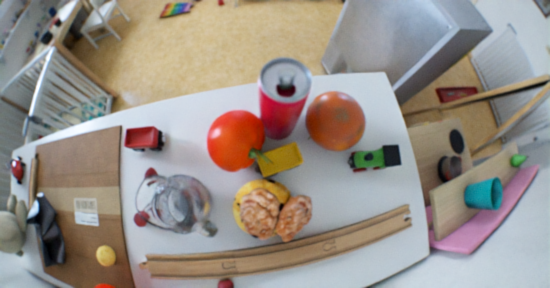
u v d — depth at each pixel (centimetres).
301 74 19.2
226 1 141.6
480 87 141.9
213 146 22.3
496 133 47.4
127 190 26.5
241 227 25.2
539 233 9.0
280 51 128.2
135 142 26.2
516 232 14.7
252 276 24.6
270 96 17.8
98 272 21.1
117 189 26.0
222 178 28.3
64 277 18.7
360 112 25.5
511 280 7.7
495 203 23.0
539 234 8.8
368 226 26.5
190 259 23.9
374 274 25.2
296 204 23.9
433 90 130.7
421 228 27.5
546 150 30.8
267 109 20.4
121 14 123.9
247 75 121.5
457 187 30.4
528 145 49.6
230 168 23.6
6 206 41.4
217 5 139.8
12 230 13.0
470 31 37.6
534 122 77.9
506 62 100.9
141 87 115.8
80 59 121.6
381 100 33.6
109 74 117.8
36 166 23.5
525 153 49.6
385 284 24.9
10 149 54.0
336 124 24.2
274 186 26.5
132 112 30.2
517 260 9.5
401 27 56.3
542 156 30.2
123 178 27.0
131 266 23.0
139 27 131.7
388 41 65.7
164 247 24.7
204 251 25.2
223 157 22.2
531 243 9.3
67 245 21.3
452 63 67.3
